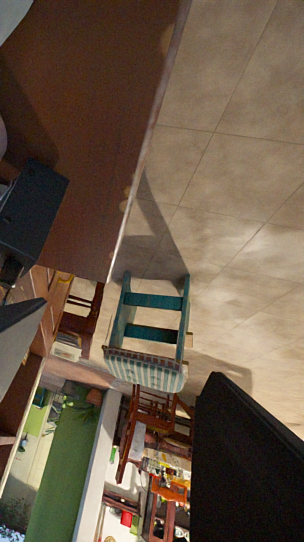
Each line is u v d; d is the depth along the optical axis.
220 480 0.060
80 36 0.155
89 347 1.460
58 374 4.903
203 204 1.058
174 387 1.303
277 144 0.809
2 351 0.057
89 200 0.255
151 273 1.530
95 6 0.143
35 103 0.195
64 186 0.228
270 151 0.831
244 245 1.158
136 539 4.017
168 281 1.541
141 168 0.213
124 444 3.372
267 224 1.040
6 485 6.260
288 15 0.599
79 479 4.521
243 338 1.794
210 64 0.708
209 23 0.648
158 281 1.572
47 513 4.338
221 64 0.701
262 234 1.084
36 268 0.593
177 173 0.986
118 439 4.311
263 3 0.596
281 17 0.604
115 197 0.242
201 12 0.637
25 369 1.125
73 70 0.170
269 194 0.942
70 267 0.364
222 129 0.823
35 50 0.168
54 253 0.348
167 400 3.256
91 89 0.176
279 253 1.134
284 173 0.870
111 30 0.148
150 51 0.151
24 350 0.079
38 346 1.018
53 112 0.196
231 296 1.471
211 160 0.909
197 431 0.074
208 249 1.243
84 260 0.339
